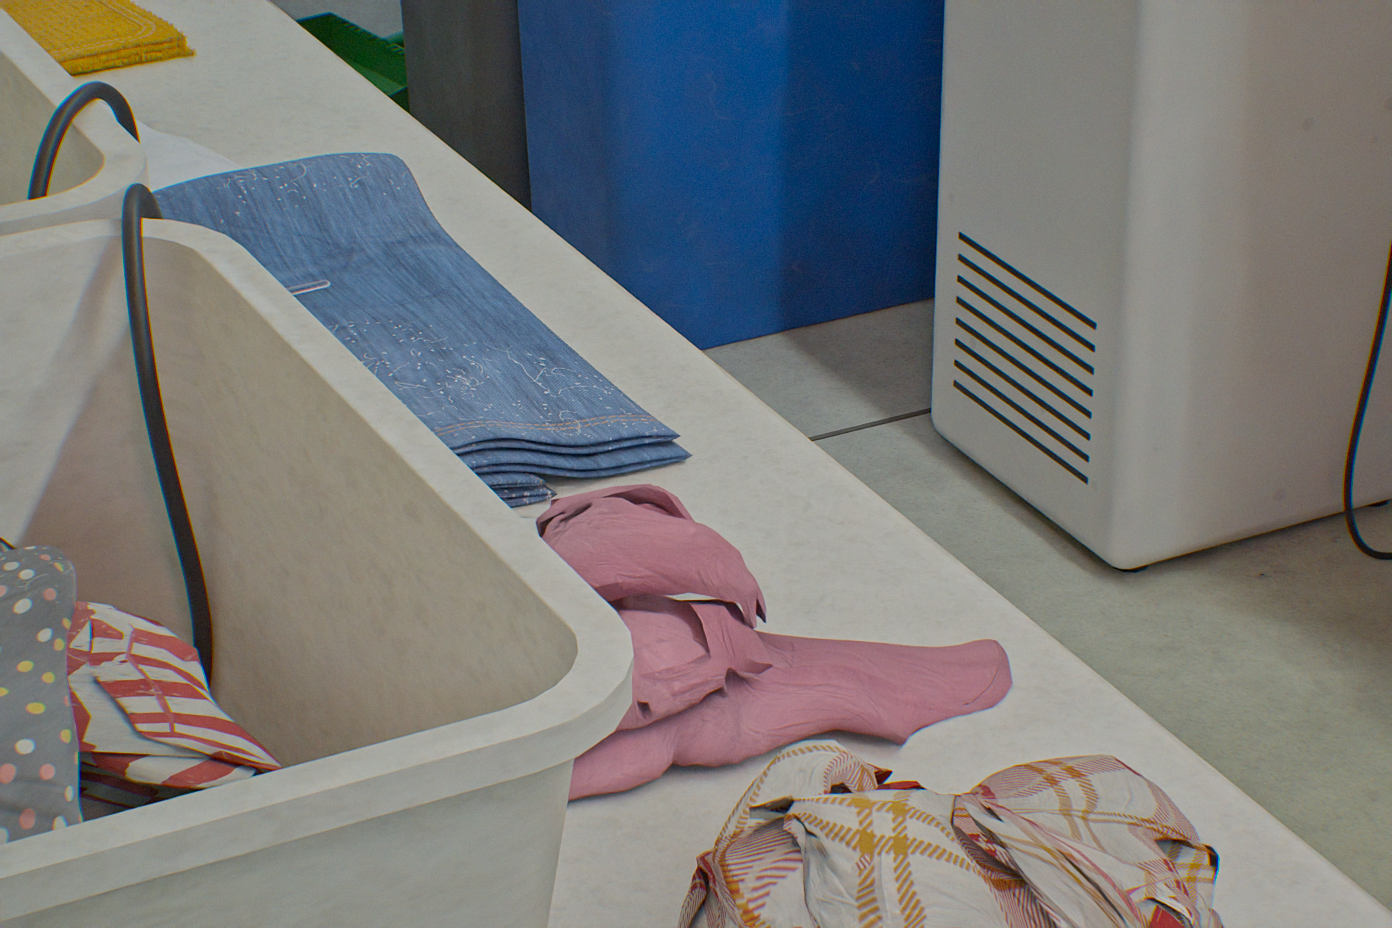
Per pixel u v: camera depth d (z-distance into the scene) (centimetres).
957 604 136.3
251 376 114.2
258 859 89.2
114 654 101.9
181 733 101.0
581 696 91.5
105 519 121.7
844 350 329.6
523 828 93.3
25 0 194.9
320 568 110.7
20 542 120.6
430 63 352.0
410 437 104.9
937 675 129.8
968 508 301.2
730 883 109.9
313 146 178.8
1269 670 276.8
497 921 94.5
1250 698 273.0
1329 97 276.3
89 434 120.6
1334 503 295.2
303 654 112.9
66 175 129.0
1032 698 130.0
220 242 118.0
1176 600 286.8
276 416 112.6
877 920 108.1
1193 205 274.3
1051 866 108.8
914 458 309.7
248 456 115.3
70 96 128.1
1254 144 274.7
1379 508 301.0
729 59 316.2
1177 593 287.9
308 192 164.5
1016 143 286.2
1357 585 289.0
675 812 123.2
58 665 98.9
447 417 145.7
